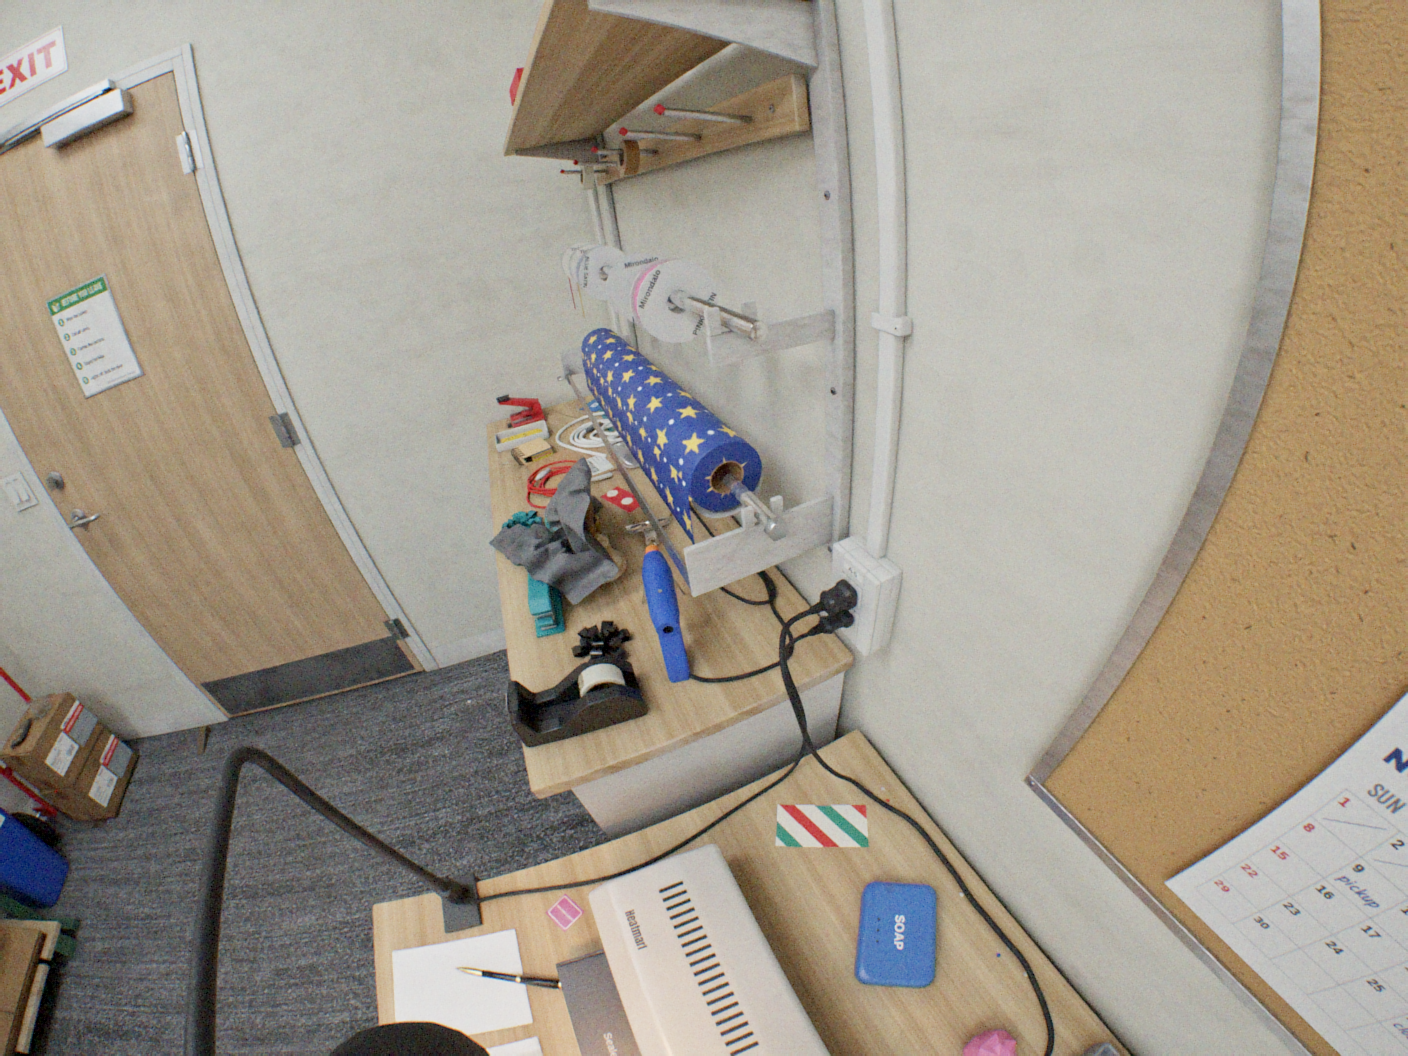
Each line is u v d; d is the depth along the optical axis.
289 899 0.817
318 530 1.273
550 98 0.536
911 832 0.453
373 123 0.964
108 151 0.683
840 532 0.521
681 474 0.556
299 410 1.147
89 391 0.845
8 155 0.537
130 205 0.761
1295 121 0.093
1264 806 0.132
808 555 0.639
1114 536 0.235
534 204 1.199
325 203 0.992
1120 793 0.226
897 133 0.296
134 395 0.916
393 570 1.428
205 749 1.213
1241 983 0.108
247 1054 0.421
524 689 0.523
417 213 1.094
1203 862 0.156
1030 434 0.281
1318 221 0.100
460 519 1.456
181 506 1.066
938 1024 0.259
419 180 1.064
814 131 0.361
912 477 0.406
